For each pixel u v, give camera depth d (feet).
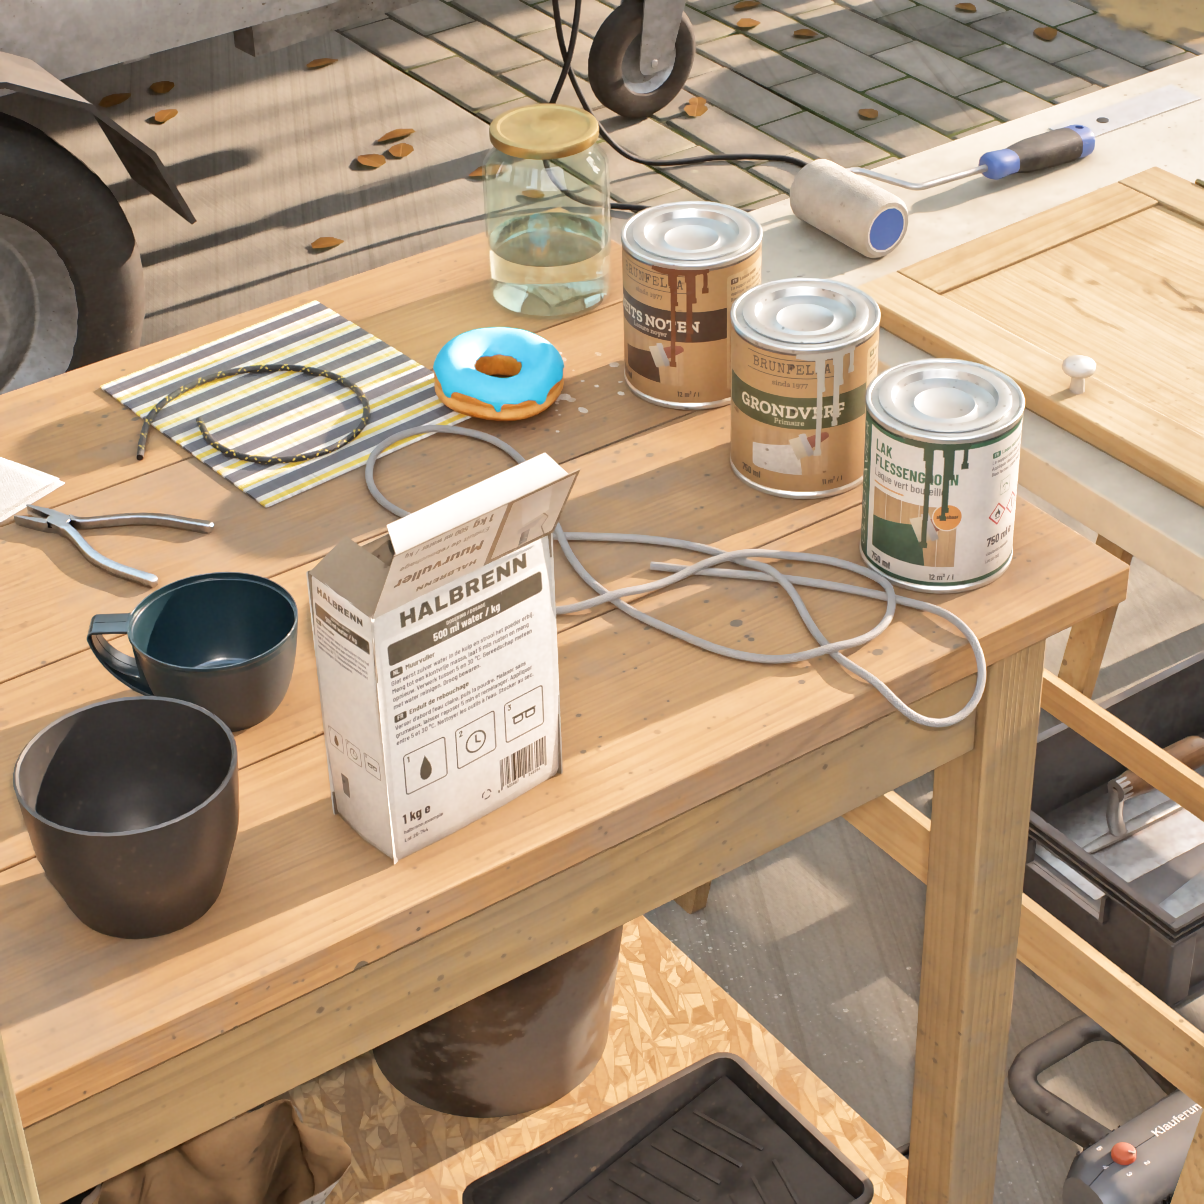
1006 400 5.249
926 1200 6.546
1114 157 7.548
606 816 4.810
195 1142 5.285
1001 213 7.266
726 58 14.529
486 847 4.735
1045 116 7.793
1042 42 14.613
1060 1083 7.968
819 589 5.388
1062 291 6.768
